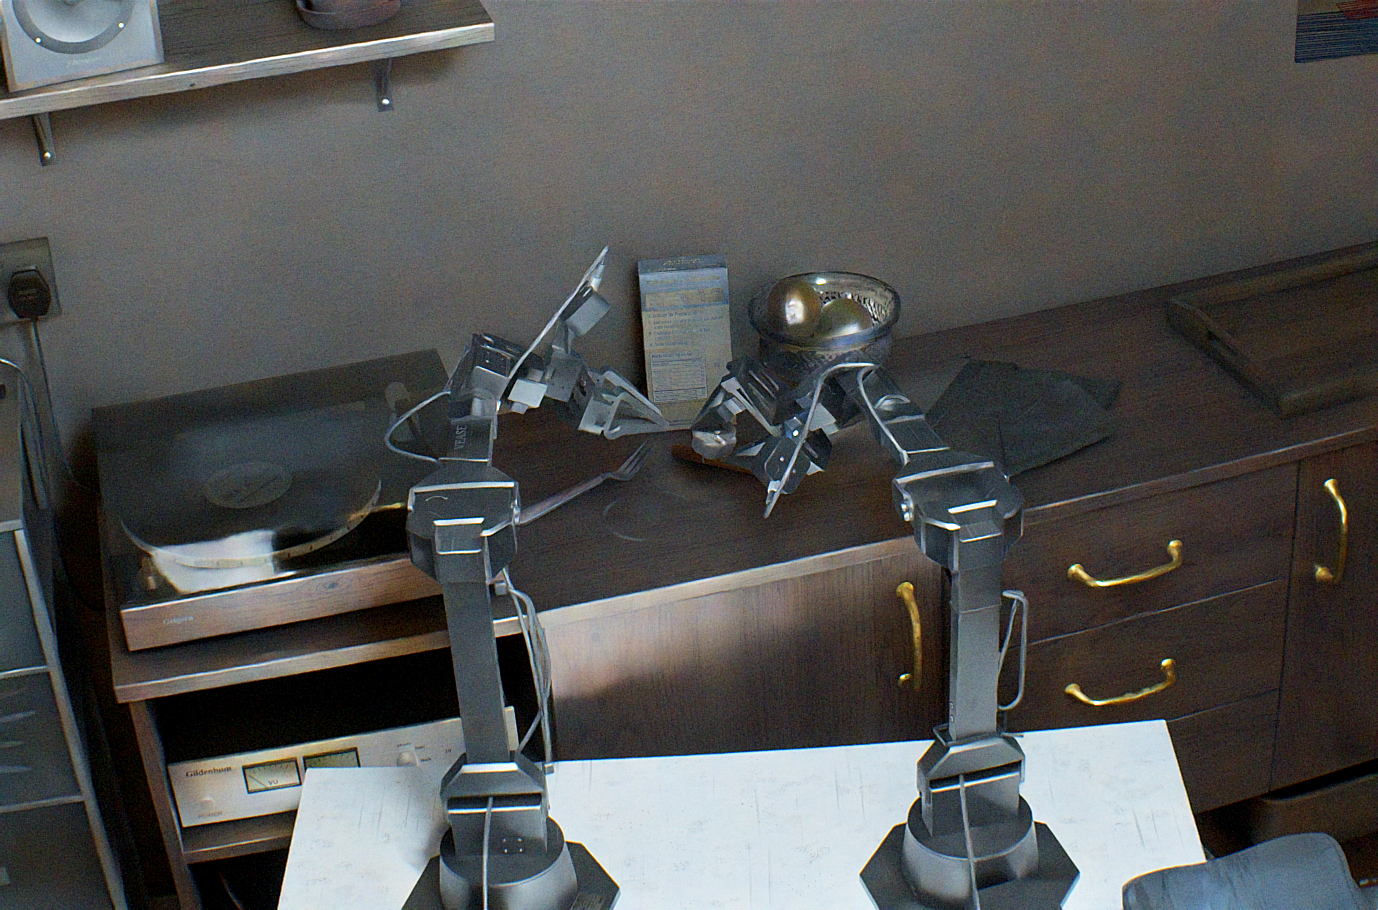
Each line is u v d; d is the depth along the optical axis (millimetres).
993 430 2690
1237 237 3049
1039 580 2581
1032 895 2065
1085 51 2884
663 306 2685
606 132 2743
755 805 2310
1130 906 1588
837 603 2514
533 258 2774
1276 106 2994
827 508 2560
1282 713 2772
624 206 2783
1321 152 3040
